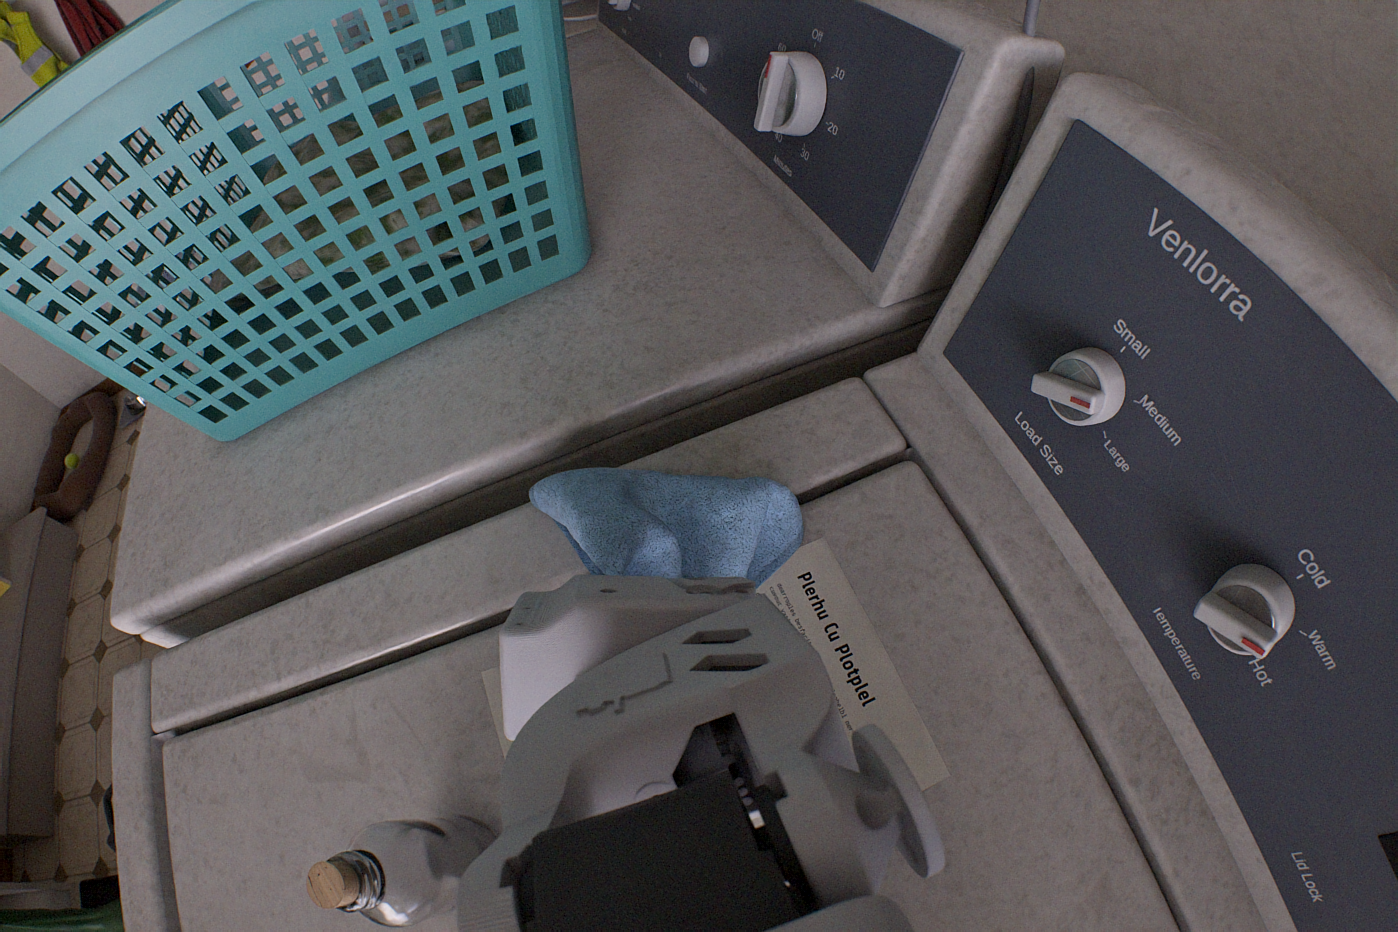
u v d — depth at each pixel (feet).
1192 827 0.584
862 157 1.032
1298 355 0.435
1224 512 0.557
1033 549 0.845
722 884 0.186
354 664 0.890
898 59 0.855
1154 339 0.607
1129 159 0.560
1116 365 0.662
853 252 1.150
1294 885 0.444
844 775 0.227
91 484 5.196
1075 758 0.673
